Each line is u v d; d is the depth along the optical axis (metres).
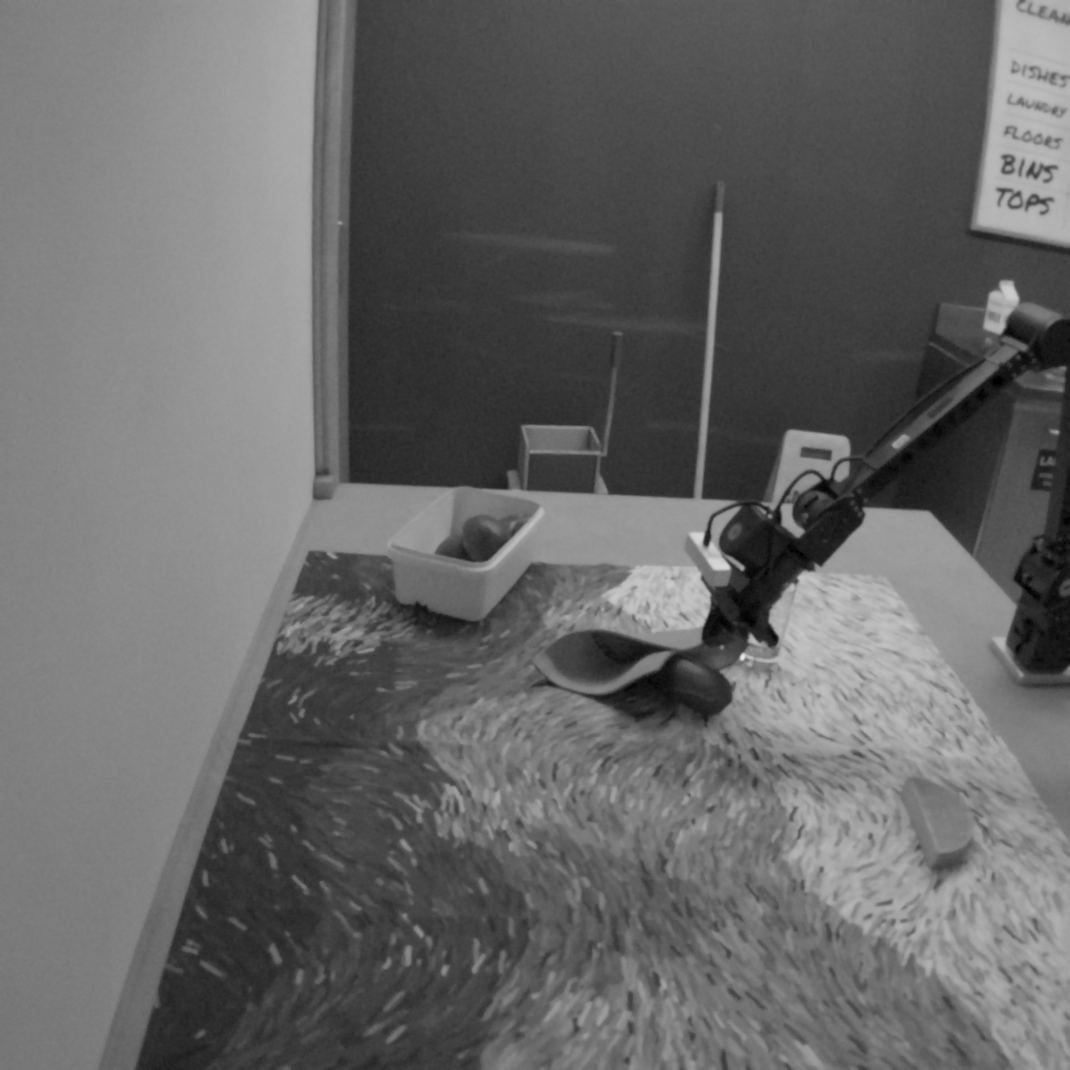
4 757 0.576
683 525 1.820
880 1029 0.791
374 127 2.690
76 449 0.698
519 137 2.727
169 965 0.807
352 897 0.921
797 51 2.634
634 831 1.044
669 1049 0.775
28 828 0.607
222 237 1.069
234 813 1.015
